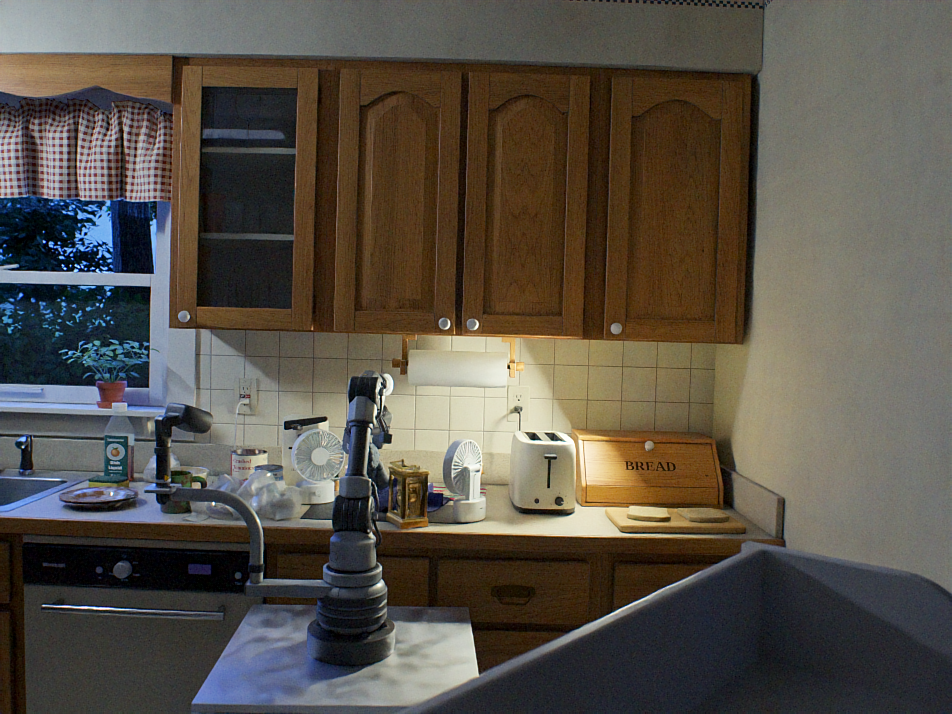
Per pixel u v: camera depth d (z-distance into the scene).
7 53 2.176
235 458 2.258
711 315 2.216
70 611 1.890
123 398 2.608
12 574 1.966
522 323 2.207
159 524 1.921
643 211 2.198
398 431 2.545
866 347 1.561
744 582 0.774
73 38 2.163
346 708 1.380
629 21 2.167
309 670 1.516
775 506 1.949
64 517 1.939
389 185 2.193
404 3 2.163
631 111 2.187
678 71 2.204
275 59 2.199
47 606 1.892
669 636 0.661
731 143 2.191
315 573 1.948
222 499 1.571
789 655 0.796
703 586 0.705
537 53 2.169
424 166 2.191
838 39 1.706
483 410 2.543
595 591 1.973
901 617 0.727
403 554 1.968
